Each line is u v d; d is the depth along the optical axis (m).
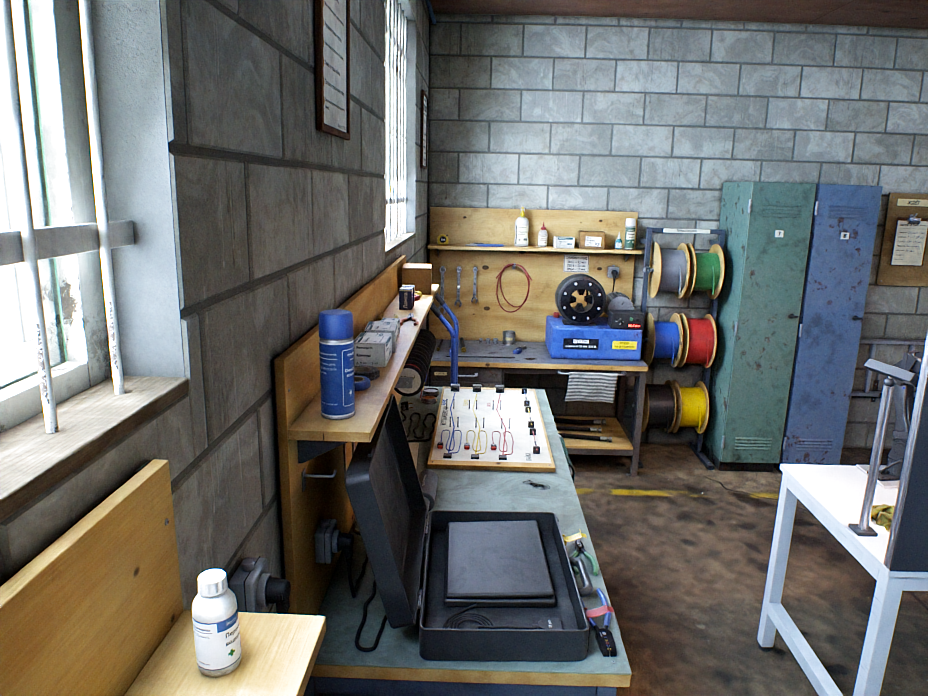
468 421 2.624
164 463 0.714
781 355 4.062
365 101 2.007
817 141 4.247
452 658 1.301
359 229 1.971
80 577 0.559
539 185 4.359
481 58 4.184
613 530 3.512
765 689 2.372
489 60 4.186
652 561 3.218
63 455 0.578
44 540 0.548
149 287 0.802
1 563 0.502
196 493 0.859
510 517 1.774
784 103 4.200
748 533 3.499
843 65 4.137
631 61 4.167
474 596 1.435
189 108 0.809
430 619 1.402
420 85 3.706
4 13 0.543
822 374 4.083
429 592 1.498
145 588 0.674
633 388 4.655
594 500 3.854
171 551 0.732
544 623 1.368
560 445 2.444
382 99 2.341
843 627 2.724
